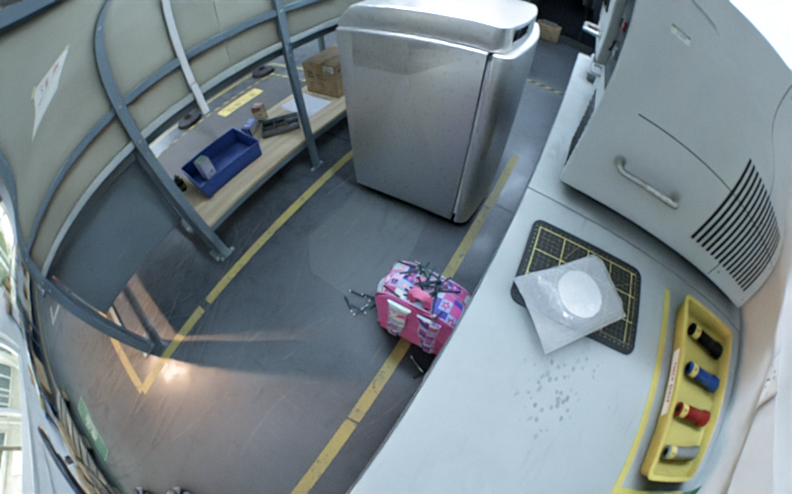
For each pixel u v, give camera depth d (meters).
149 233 0.972
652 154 0.344
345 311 1.222
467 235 1.429
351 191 1.579
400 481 0.282
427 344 0.987
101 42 0.295
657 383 0.322
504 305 0.402
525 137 1.882
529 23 0.751
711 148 0.249
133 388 0.951
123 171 0.745
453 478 0.283
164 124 0.790
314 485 0.845
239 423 0.950
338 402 1.024
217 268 1.320
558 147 0.600
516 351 0.367
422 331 0.892
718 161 0.249
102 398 0.868
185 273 1.300
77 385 0.840
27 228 0.253
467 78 0.808
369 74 0.960
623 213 0.459
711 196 0.297
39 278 0.372
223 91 2.349
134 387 0.955
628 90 0.301
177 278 1.283
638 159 0.368
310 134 1.478
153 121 0.717
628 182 0.410
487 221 1.478
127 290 1.229
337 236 1.422
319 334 1.166
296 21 1.000
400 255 1.368
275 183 1.621
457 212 1.359
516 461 0.290
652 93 0.276
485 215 1.497
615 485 0.246
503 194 1.581
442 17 0.685
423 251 1.381
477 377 0.350
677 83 0.232
